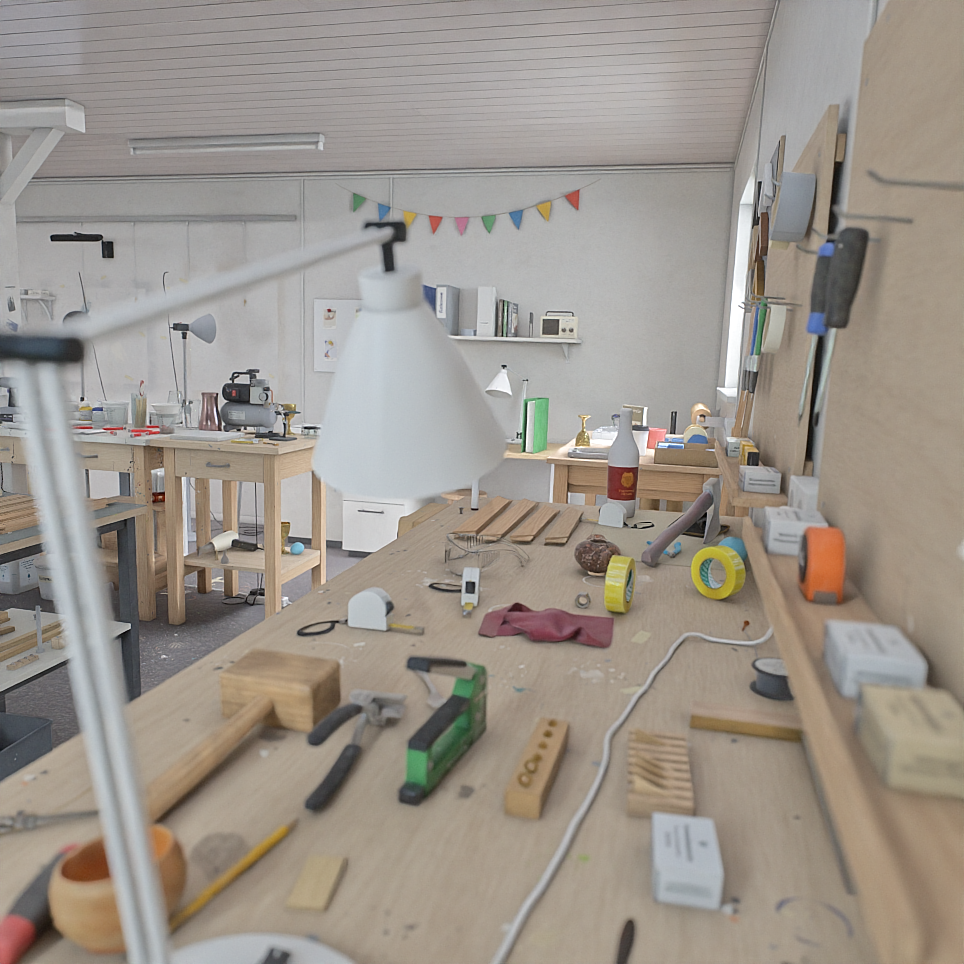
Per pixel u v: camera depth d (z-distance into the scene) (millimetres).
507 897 619
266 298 5704
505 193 5190
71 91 3881
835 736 448
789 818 739
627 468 2069
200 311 5845
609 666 1089
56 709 2881
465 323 5380
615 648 1157
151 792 695
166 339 5946
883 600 696
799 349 1322
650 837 689
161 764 796
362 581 1448
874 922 330
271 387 5796
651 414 5170
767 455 1679
